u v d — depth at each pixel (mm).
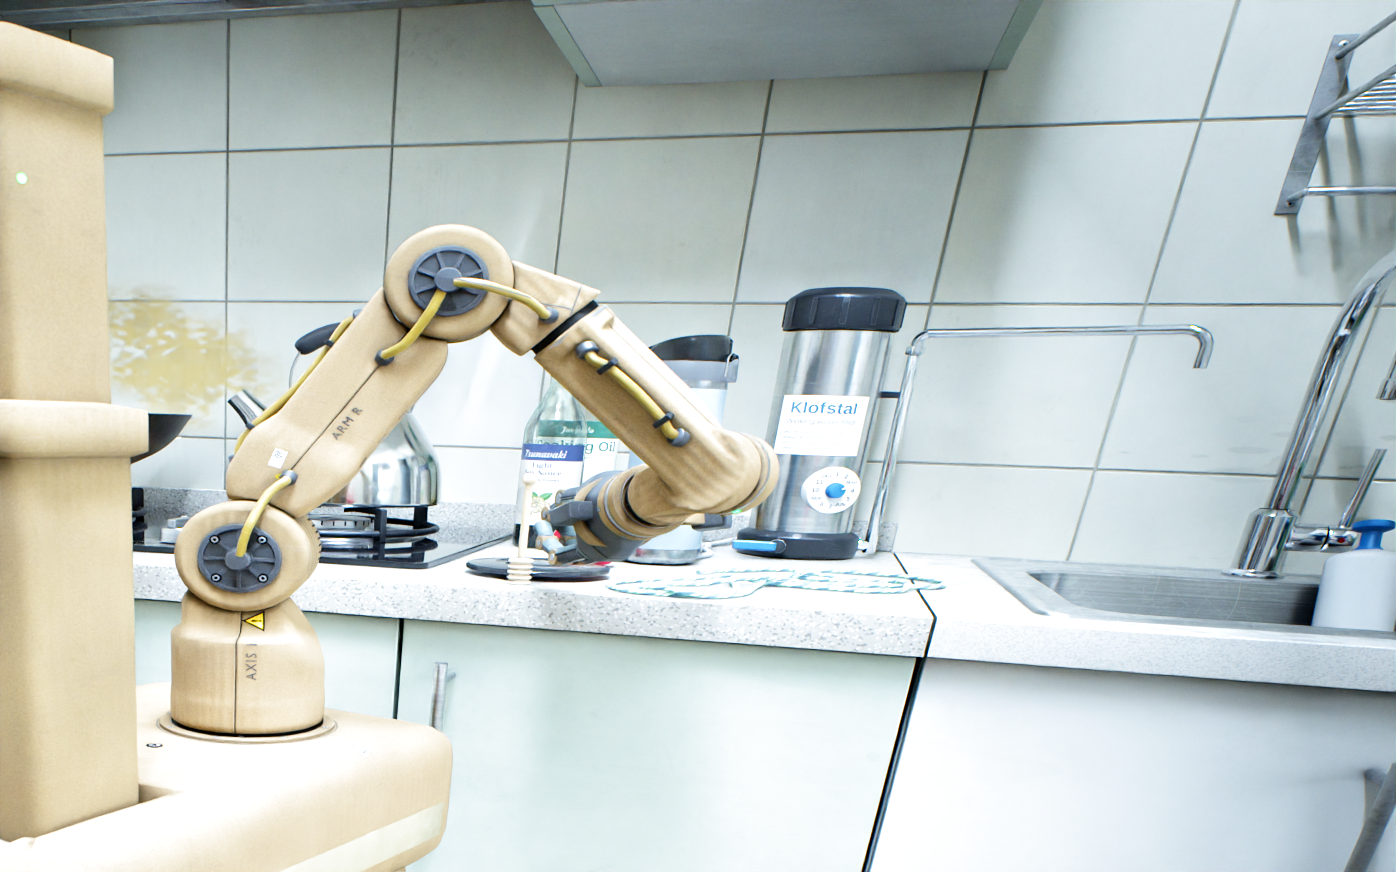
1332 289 1280
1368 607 1202
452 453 1611
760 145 1378
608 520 895
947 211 1350
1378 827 921
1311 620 1276
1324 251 1270
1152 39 1243
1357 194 1206
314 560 861
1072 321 1357
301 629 875
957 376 1410
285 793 803
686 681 1070
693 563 1304
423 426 1608
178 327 1650
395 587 1093
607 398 782
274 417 802
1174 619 976
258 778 799
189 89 1528
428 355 776
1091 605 1330
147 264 1629
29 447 601
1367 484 1254
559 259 1482
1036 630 957
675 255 1444
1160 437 1376
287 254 1572
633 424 787
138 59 1531
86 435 625
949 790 1044
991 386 1404
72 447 621
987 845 1053
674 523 892
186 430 1705
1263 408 1338
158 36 1514
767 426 1373
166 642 1204
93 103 588
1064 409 1392
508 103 1432
